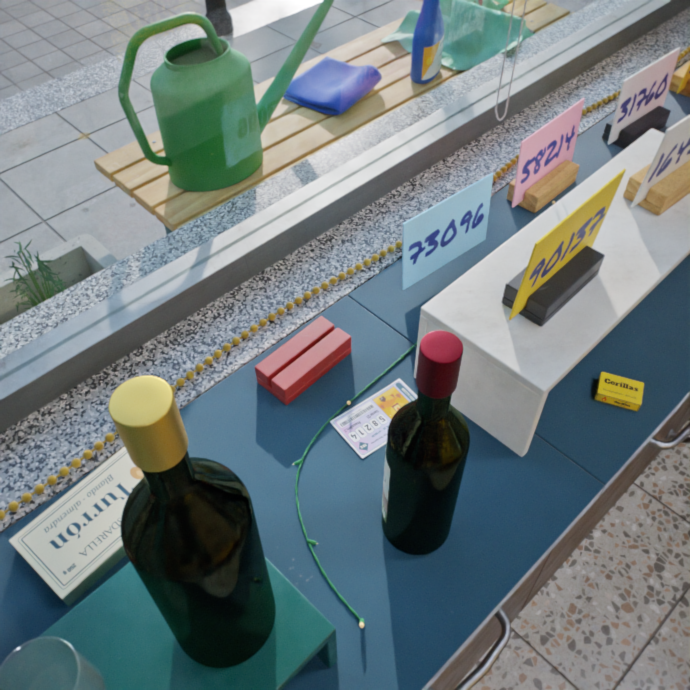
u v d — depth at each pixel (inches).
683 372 34.99
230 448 32.34
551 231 26.79
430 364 20.58
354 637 26.68
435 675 25.93
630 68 55.19
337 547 29.08
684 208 35.50
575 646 45.92
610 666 45.08
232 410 33.76
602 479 31.06
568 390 34.33
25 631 26.96
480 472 31.36
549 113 50.98
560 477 31.14
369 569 28.45
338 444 32.42
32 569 28.60
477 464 31.63
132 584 24.53
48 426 33.26
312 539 29.33
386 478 25.93
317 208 40.84
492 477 31.18
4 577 28.39
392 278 39.70
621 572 49.18
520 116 50.76
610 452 31.97
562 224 27.25
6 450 32.40
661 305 38.07
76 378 34.52
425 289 39.09
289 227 39.75
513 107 50.08
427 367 20.78
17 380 32.62
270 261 40.21
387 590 27.87
